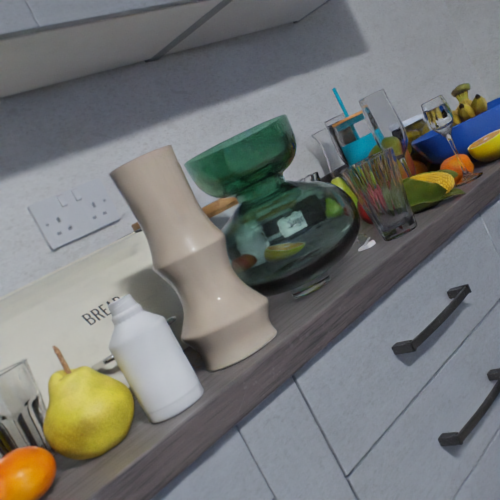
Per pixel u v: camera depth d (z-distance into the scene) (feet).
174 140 4.796
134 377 2.229
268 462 2.403
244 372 2.366
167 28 4.188
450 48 7.886
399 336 3.071
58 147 4.171
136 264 3.358
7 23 3.035
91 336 2.981
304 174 5.633
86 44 3.717
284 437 2.480
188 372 2.303
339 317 2.744
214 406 2.234
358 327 2.900
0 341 2.833
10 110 4.019
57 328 2.949
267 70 5.644
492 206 3.941
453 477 3.082
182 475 2.163
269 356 2.448
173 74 4.941
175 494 2.130
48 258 3.950
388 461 2.819
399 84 6.957
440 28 7.843
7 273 3.768
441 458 3.057
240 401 2.310
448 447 3.111
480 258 3.709
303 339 2.580
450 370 3.268
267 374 2.419
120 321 2.248
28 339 2.871
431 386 3.138
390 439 2.861
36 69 3.720
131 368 2.222
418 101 7.124
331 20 6.432
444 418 3.144
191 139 4.904
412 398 3.025
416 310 3.204
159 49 4.597
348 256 3.562
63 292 3.129
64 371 2.240
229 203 4.356
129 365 2.221
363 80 6.542
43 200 3.988
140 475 2.000
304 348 2.571
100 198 4.248
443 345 3.280
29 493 1.987
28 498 1.993
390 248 3.234
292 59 5.898
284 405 2.517
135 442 2.180
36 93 4.161
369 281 2.927
